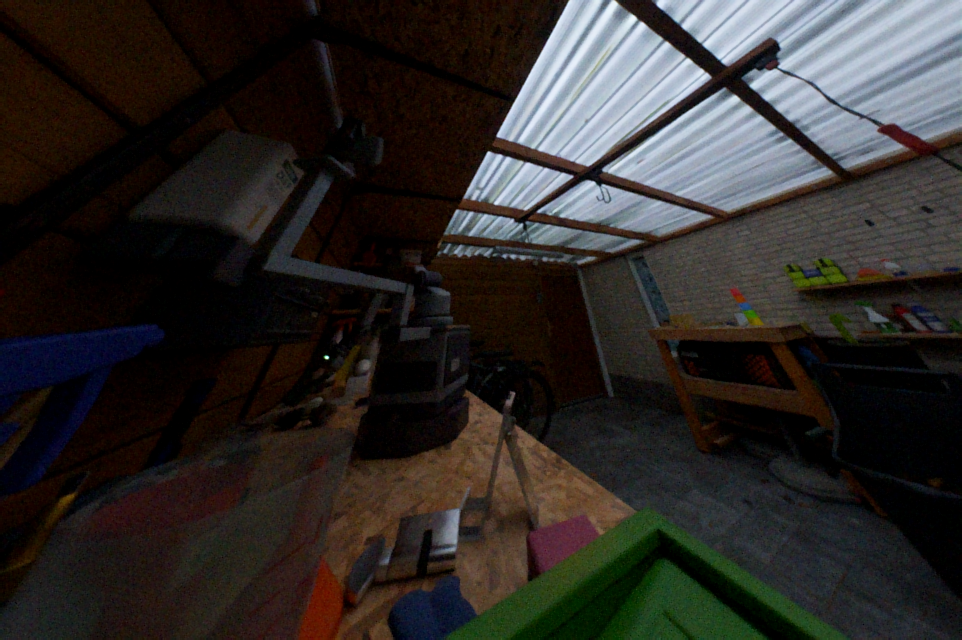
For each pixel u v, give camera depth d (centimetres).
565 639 9.1
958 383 104.4
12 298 20.5
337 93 73.1
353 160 43.7
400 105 76.0
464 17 55.7
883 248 171.9
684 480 160.6
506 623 8.8
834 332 183.3
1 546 19.5
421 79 68.7
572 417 279.4
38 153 20.1
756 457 178.7
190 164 31.7
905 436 112.6
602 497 26.6
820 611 87.2
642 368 312.6
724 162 176.7
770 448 178.0
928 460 106.7
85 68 21.6
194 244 28.3
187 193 29.7
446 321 57.8
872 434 118.4
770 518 126.9
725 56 105.8
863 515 124.6
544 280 417.7
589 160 166.4
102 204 24.9
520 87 73.1
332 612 16.4
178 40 28.7
